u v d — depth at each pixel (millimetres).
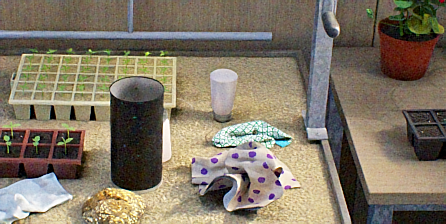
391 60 2445
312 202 2047
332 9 2017
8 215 1946
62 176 2092
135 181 2042
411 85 2444
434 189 2074
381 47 2464
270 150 2209
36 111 2280
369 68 2513
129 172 2034
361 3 2573
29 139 2132
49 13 2556
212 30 2593
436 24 2369
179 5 2558
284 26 2594
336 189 2066
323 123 2251
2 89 2407
